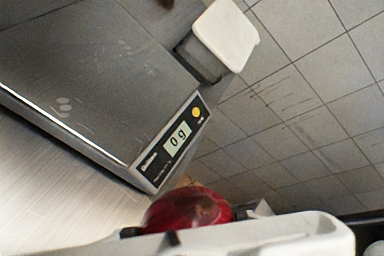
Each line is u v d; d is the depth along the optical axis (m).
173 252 0.111
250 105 0.987
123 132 0.381
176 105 0.468
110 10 0.423
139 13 0.538
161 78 0.460
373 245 0.553
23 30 0.323
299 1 0.679
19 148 0.334
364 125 0.970
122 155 0.370
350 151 1.094
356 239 2.894
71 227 0.350
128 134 0.386
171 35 0.588
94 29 0.393
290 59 0.812
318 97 0.906
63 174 0.361
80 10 0.385
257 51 0.809
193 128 0.520
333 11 0.684
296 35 0.750
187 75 0.509
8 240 0.303
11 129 0.333
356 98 0.883
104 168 0.403
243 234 0.159
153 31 0.552
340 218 1.526
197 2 0.692
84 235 0.359
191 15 0.659
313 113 0.966
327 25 0.714
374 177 1.204
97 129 0.355
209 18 0.568
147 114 0.419
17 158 0.329
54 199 0.345
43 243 0.325
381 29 0.699
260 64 0.843
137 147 0.390
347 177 1.239
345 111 0.934
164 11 0.593
